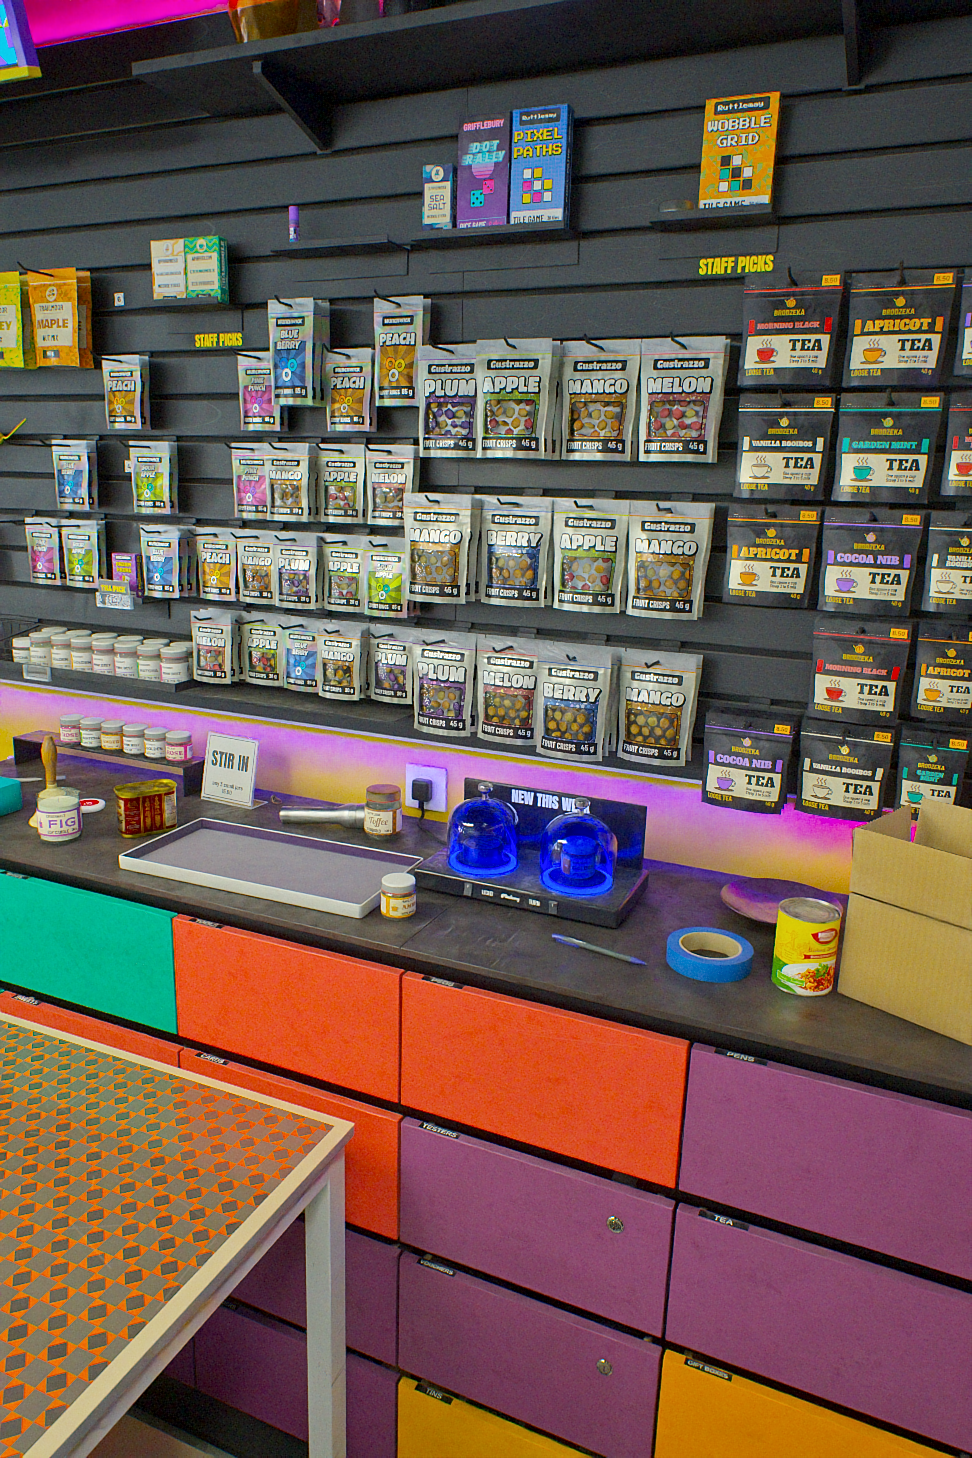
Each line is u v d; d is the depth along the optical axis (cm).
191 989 153.0
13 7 145.7
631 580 152.0
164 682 187.2
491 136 148.1
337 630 173.4
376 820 173.0
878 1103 112.1
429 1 152.7
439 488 171.0
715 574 153.3
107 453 196.9
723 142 136.4
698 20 130.4
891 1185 113.6
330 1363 142.8
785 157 138.8
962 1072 109.3
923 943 116.8
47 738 174.6
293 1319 159.3
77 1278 109.9
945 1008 116.0
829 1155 115.9
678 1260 127.4
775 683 153.1
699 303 146.0
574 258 151.5
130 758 198.3
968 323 128.1
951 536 131.5
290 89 154.6
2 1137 132.7
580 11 128.8
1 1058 150.5
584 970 129.8
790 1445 126.4
